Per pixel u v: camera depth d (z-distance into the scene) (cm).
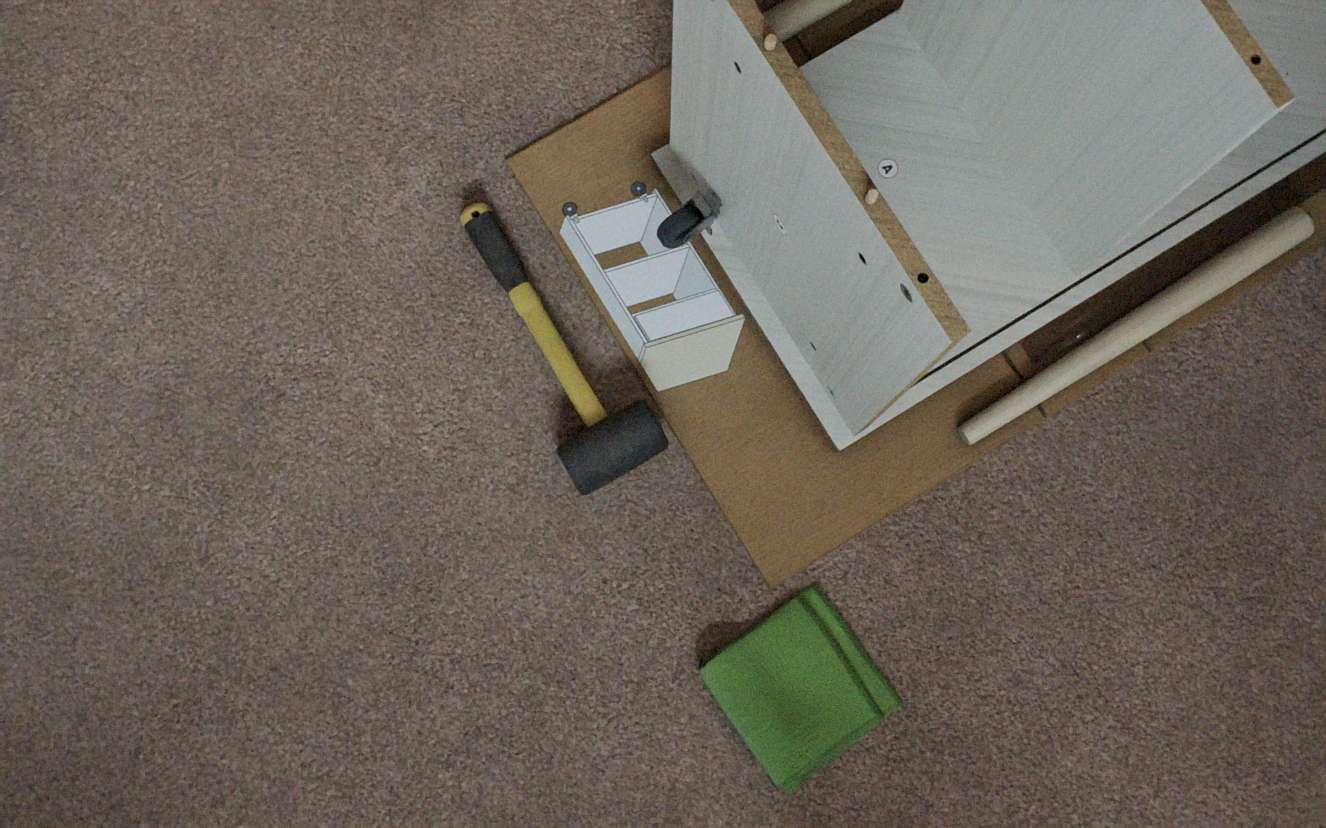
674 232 125.7
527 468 131.6
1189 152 101.8
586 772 127.0
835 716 126.7
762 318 131.9
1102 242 123.2
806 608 128.6
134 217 135.4
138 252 134.8
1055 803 126.9
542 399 132.7
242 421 132.2
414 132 137.0
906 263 87.4
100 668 128.3
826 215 96.8
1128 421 132.7
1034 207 132.4
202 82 137.7
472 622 129.2
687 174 133.7
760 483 130.9
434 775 126.9
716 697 126.7
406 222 135.5
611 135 136.5
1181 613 129.8
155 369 132.9
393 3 139.2
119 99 137.3
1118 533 131.0
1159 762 127.5
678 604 129.6
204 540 130.3
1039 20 111.5
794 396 132.3
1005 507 131.3
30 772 126.7
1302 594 130.1
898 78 135.9
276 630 129.0
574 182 135.7
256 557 130.1
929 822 126.5
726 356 132.9
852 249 95.5
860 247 93.4
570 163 136.0
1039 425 132.6
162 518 130.6
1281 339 134.1
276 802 126.4
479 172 136.4
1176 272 134.5
